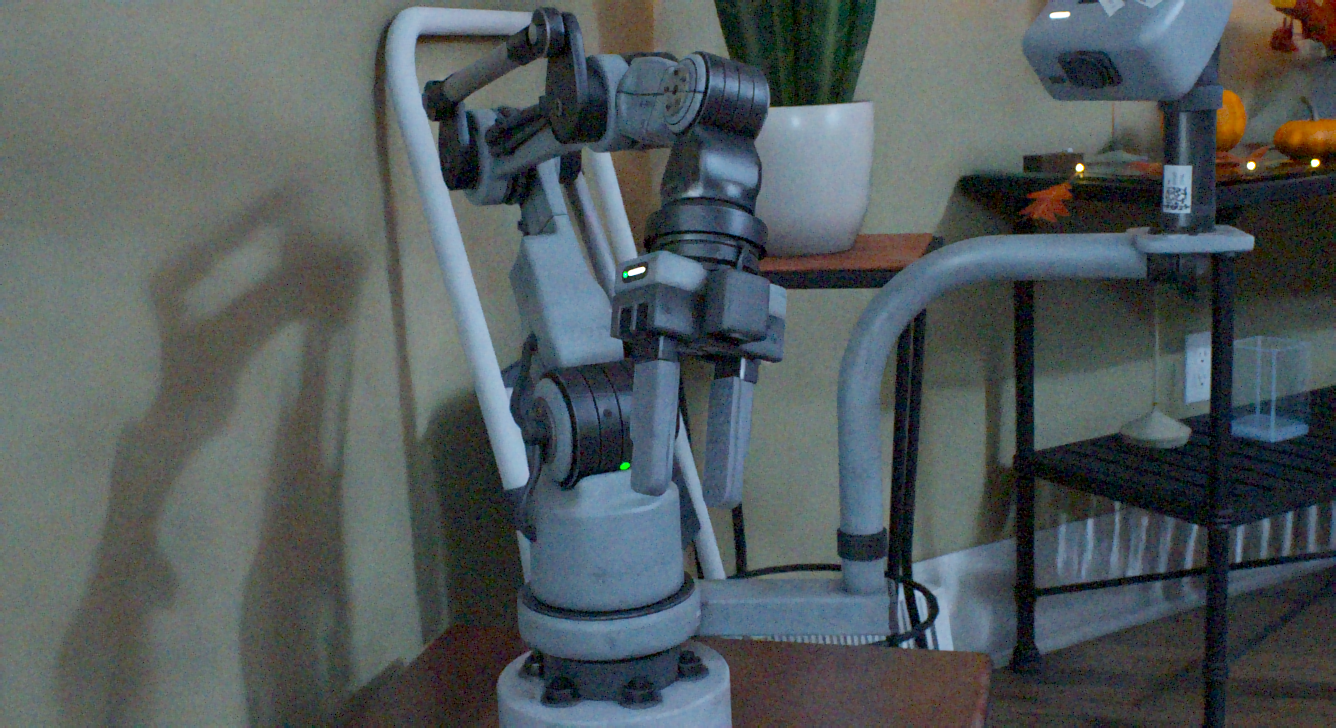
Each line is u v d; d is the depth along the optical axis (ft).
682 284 2.241
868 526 3.052
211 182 3.108
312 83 3.510
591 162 5.109
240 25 3.212
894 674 3.423
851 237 5.517
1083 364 7.875
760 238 2.308
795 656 3.554
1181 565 8.376
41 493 2.608
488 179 3.187
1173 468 7.167
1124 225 7.880
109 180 2.785
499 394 3.873
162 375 2.947
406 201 3.995
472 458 4.429
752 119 2.365
